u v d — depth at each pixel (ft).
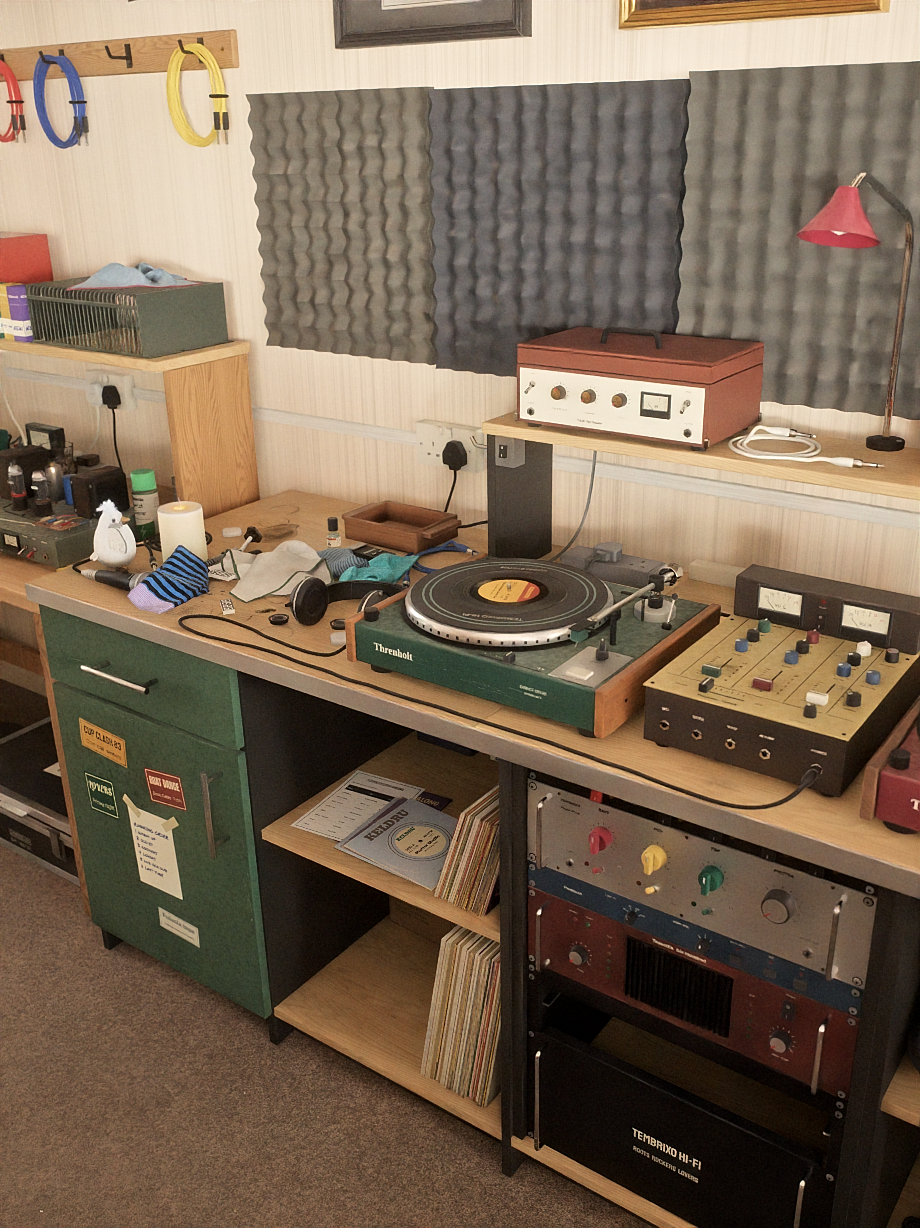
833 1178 5.041
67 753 7.454
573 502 7.362
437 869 6.246
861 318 5.875
